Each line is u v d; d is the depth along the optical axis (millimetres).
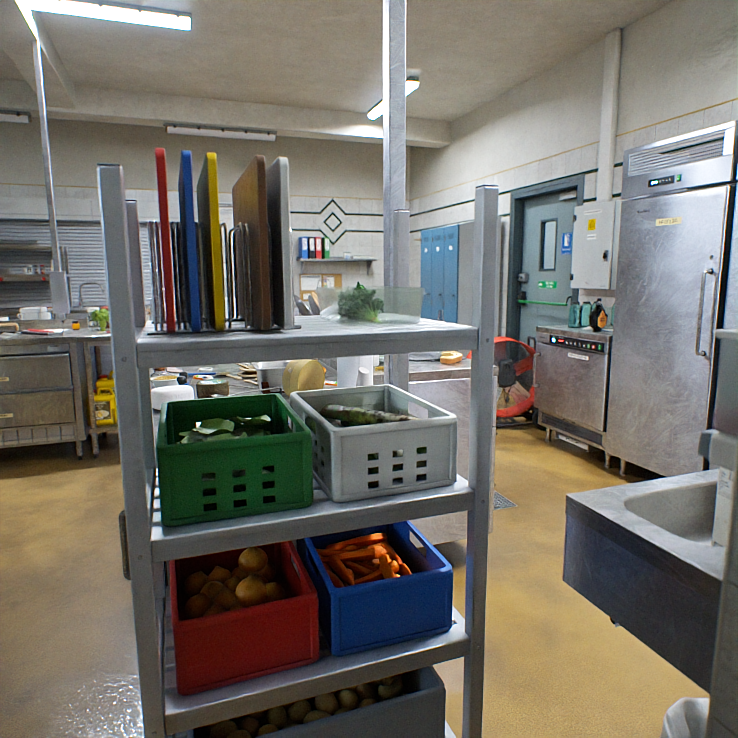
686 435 2982
